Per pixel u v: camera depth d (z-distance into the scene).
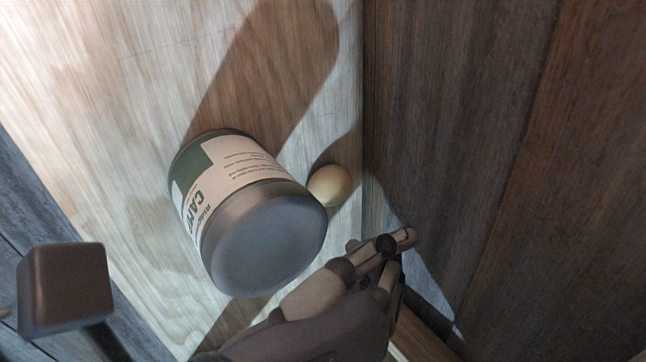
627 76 0.195
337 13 0.352
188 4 0.265
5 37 0.206
